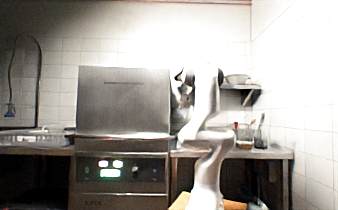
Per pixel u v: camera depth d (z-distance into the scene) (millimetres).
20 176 1889
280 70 1451
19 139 1348
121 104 1209
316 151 1074
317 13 1089
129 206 1175
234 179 1924
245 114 1963
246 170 1875
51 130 1684
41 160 1881
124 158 1188
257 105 1826
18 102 1930
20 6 1986
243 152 1244
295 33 1282
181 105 1394
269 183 1575
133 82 1219
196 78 870
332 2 988
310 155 1120
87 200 1173
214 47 1997
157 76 1224
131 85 1217
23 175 1890
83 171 1179
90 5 2000
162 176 1186
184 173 1918
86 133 1195
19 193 1880
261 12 1785
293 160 1274
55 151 1222
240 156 1241
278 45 1485
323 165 1023
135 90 1216
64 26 1982
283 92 1405
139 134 1201
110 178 1180
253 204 1458
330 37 995
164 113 1211
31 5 1989
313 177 1092
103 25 1990
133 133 1200
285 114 1374
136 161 1188
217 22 2013
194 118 807
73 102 1940
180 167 1921
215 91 800
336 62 956
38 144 1258
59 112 1931
